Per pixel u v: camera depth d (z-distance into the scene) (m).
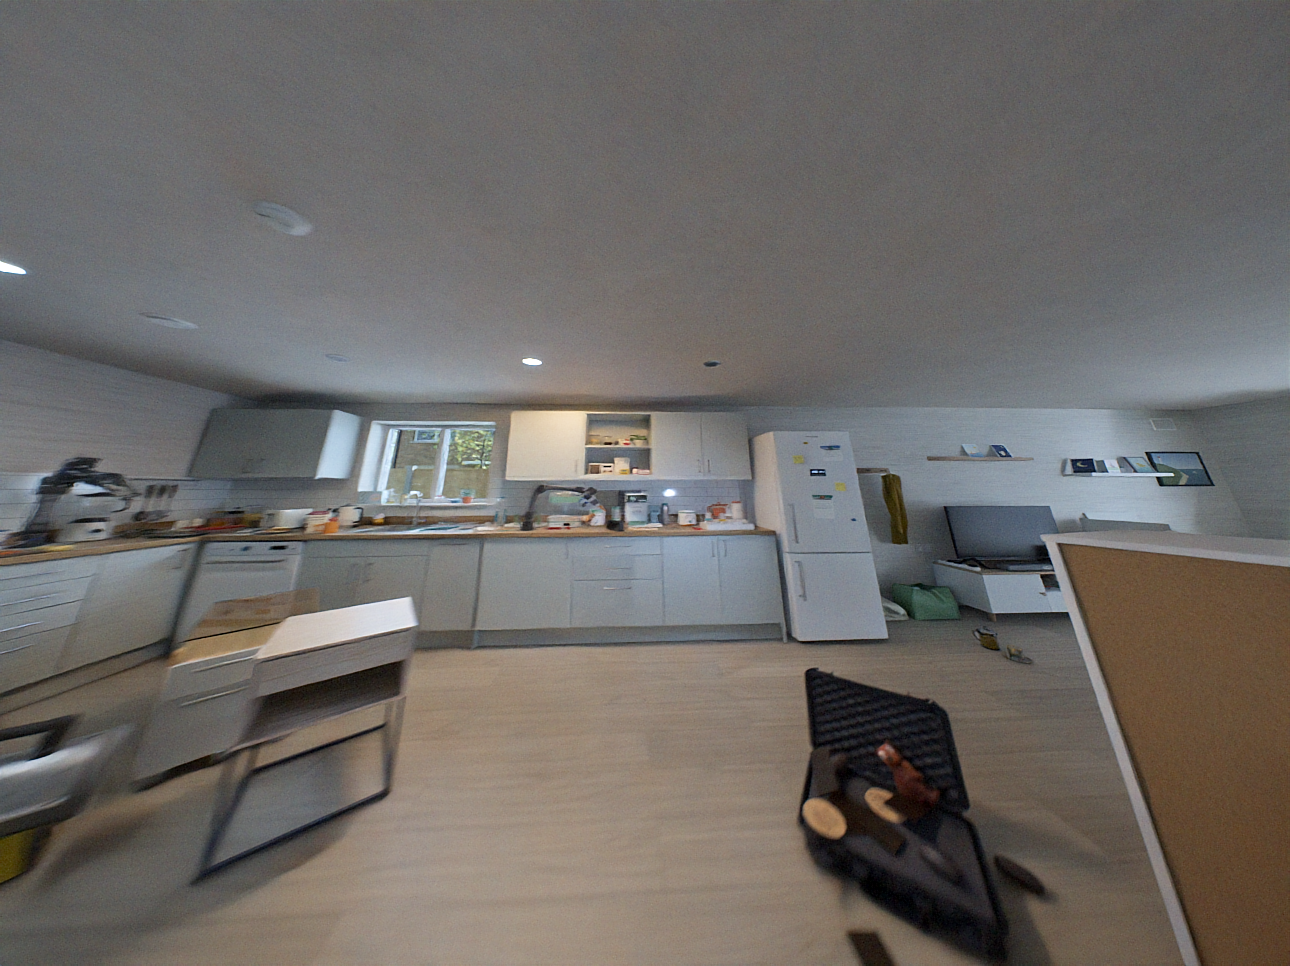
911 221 0.980
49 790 0.868
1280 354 1.975
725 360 2.036
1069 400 3.000
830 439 2.415
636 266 1.174
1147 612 0.704
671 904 0.775
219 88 0.650
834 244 1.072
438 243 1.061
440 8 0.543
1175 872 0.657
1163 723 0.679
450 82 0.642
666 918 0.750
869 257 1.132
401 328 1.618
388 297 1.357
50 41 0.581
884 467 3.057
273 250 1.089
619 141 0.752
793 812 0.994
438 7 0.542
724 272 1.208
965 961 0.680
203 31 0.569
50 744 0.921
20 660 1.456
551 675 1.731
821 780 1.023
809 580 2.142
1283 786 0.567
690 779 1.108
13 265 1.149
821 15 0.553
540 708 1.471
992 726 1.349
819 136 0.743
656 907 0.769
